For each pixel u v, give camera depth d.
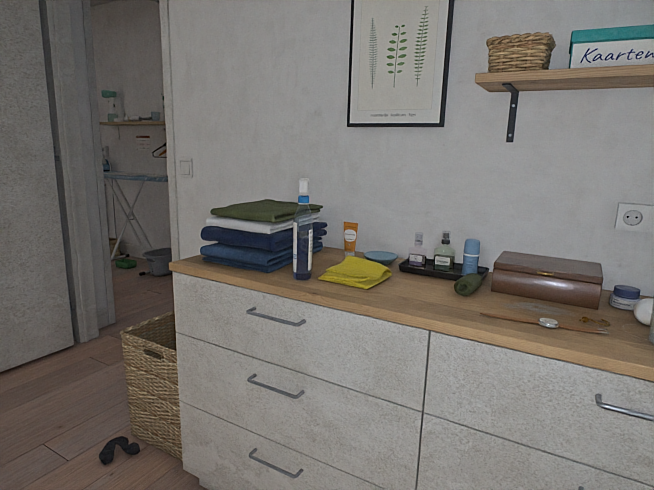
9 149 2.108
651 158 1.088
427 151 1.366
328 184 1.564
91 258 2.575
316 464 1.171
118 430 1.812
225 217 1.350
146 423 1.710
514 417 0.881
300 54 1.529
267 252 1.262
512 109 1.221
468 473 0.953
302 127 1.577
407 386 0.991
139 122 3.921
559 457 0.851
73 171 2.415
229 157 1.772
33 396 2.034
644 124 1.083
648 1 1.037
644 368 0.747
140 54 4.045
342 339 1.057
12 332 2.229
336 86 1.482
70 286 2.530
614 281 1.174
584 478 0.833
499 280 1.111
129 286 3.637
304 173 1.607
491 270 1.332
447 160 1.340
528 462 0.882
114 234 4.724
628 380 0.767
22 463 1.609
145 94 4.104
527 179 1.238
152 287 3.628
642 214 1.083
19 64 2.096
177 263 1.310
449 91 1.302
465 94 1.281
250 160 1.721
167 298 3.380
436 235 1.399
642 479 0.783
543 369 0.836
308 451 1.177
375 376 1.029
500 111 1.242
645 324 0.924
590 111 1.134
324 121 1.528
